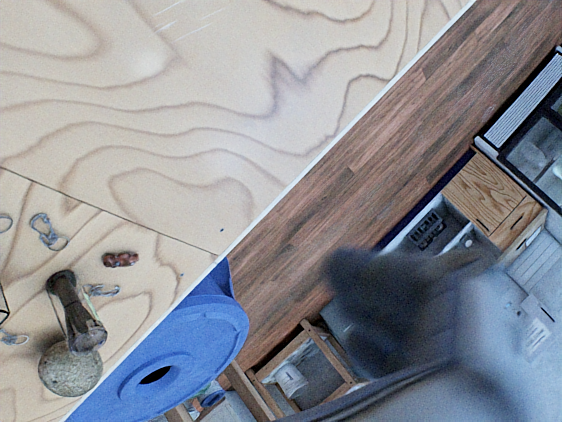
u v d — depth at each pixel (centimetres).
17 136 49.5
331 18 66.4
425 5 76.5
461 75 312.9
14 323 68.9
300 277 374.9
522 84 391.5
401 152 334.9
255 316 375.3
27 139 50.6
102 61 50.2
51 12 42.6
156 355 133.1
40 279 66.5
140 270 79.8
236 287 324.2
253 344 414.2
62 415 97.5
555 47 385.6
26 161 52.4
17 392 81.4
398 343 10.1
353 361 12.9
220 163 73.9
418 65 273.6
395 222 417.3
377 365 12.1
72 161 56.8
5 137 48.5
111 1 45.9
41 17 42.3
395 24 75.5
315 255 363.7
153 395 147.7
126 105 56.3
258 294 351.4
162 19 51.2
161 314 93.3
